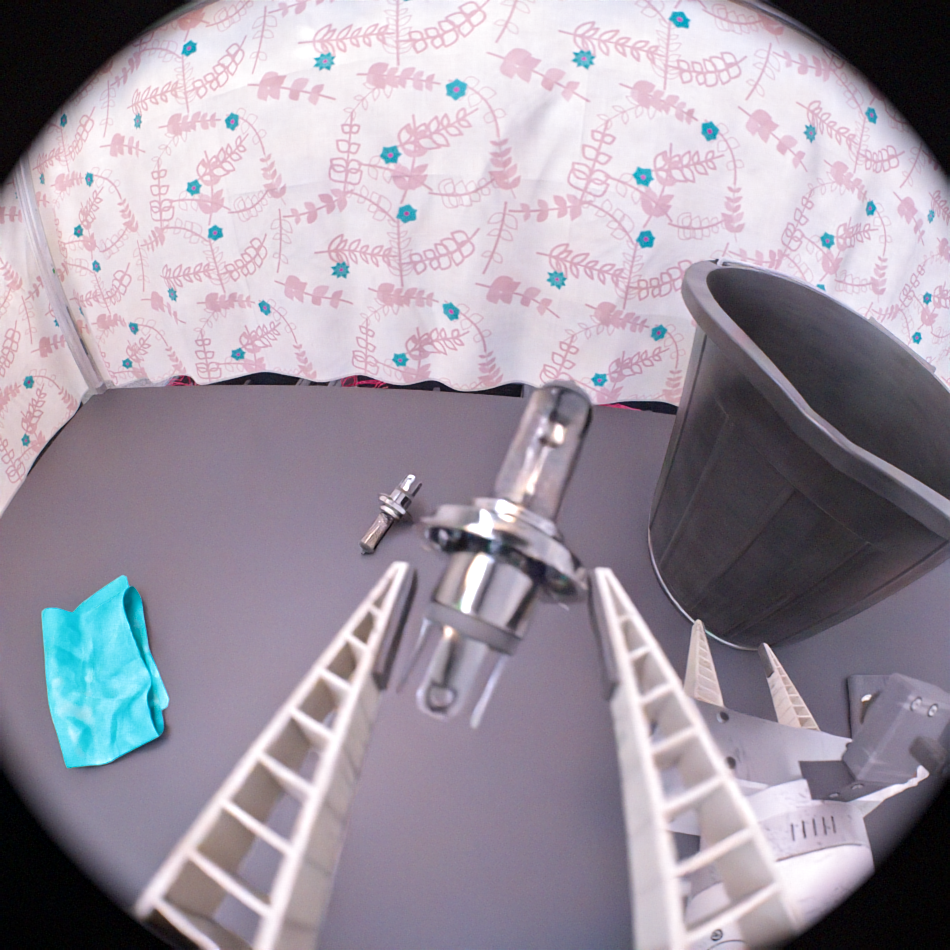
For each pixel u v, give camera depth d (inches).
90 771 7.81
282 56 9.92
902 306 14.72
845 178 10.82
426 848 8.67
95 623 11.35
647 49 9.30
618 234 15.78
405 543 15.96
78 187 12.31
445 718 2.82
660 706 2.39
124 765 8.49
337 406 21.54
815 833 2.77
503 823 9.31
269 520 16.29
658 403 41.63
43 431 18.57
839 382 12.95
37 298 15.58
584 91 11.54
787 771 4.34
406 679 3.30
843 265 14.50
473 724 3.01
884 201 10.91
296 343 21.56
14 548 13.23
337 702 2.59
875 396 11.66
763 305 12.85
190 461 18.39
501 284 18.47
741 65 8.75
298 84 11.14
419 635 13.45
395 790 9.87
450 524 3.09
